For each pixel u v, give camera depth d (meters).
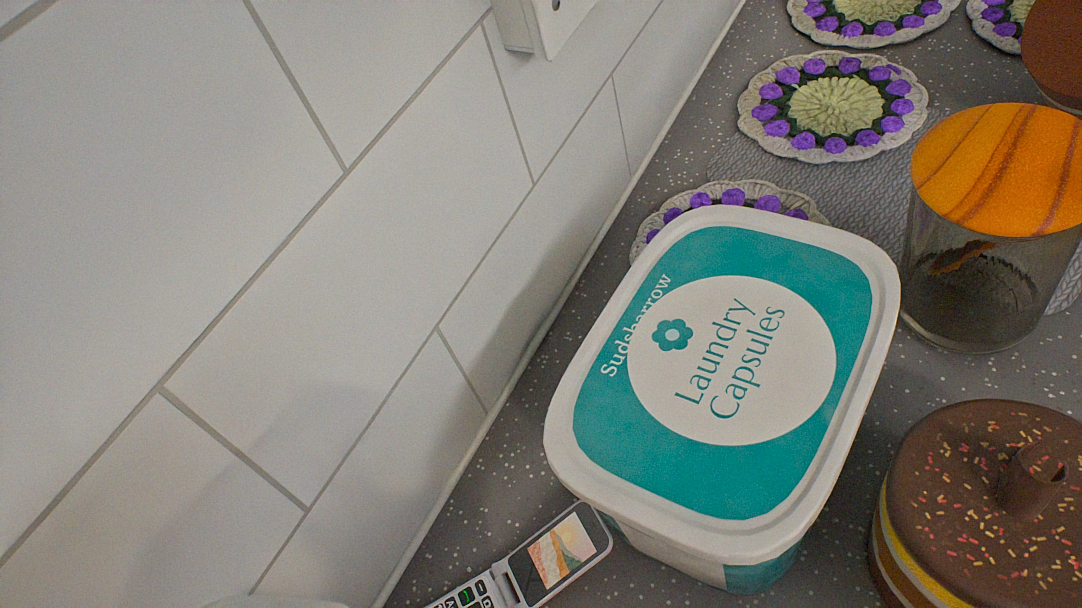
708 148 0.524
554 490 0.389
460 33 0.318
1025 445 0.261
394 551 0.375
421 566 0.380
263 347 0.266
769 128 0.509
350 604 0.353
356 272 0.299
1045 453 0.275
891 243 0.437
